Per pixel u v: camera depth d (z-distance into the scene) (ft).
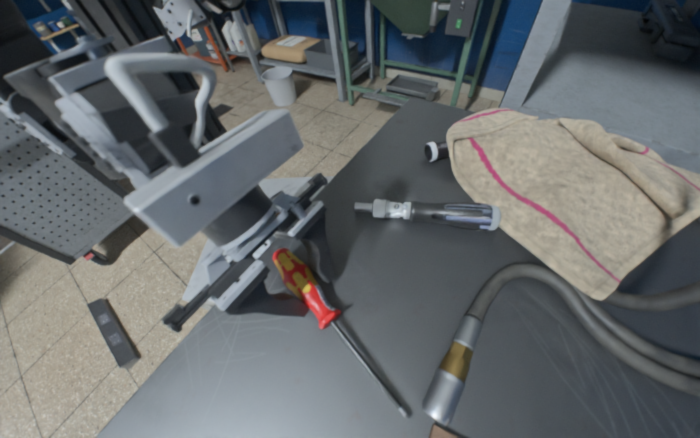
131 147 0.402
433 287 0.777
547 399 0.574
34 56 0.622
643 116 1.196
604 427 0.524
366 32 6.281
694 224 0.803
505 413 0.569
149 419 0.622
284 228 0.660
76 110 0.349
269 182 2.694
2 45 0.555
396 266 0.832
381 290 0.787
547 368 0.613
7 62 0.577
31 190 2.862
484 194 0.964
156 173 0.497
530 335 0.665
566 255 0.732
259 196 0.569
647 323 0.642
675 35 1.464
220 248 0.555
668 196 0.768
